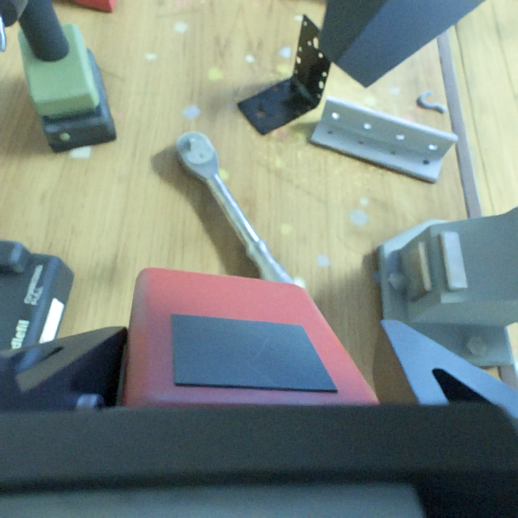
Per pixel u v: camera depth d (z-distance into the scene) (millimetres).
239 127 516
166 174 483
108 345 85
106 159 486
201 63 553
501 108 1760
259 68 556
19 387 53
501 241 363
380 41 64
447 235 377
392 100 548
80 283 426
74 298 419
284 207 475
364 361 412
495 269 356
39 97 423
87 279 428
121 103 519
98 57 546
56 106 435
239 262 445
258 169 494
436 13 67
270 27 587
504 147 1680
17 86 519
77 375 70
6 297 360
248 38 577
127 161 487
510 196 1590
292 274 444
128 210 462
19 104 508
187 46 564
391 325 94
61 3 579
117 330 91
